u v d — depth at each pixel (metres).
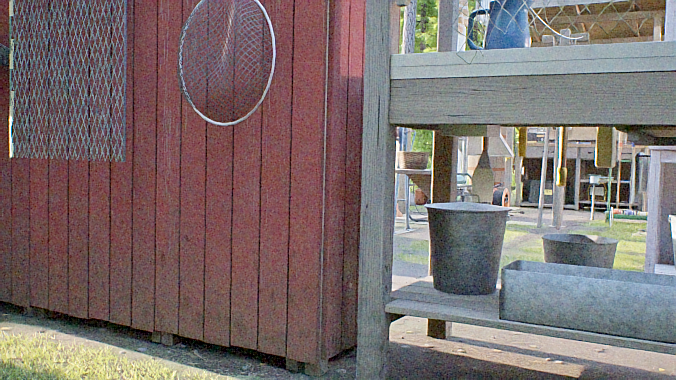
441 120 1.741
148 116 2.137
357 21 1.951
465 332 2.423
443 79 1.734
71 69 2.295
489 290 2.007
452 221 1.968
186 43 2.053
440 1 3.328
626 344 1.556
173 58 2.079
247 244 1.974
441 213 1.988
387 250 1.848
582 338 1.602
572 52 1.580
